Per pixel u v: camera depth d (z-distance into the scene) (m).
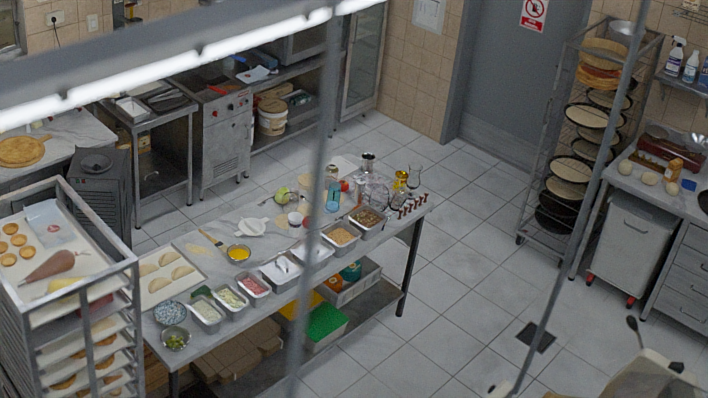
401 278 4.219
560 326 3.705
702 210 3.302
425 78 5.655
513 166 5.296
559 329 3.684
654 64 3.948
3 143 4.189
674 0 3.807
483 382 3.398
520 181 5.102
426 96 5.685
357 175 3.855
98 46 1.269
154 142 5.405
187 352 2.721
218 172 4.992
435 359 3.585
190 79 5.137
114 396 2.620
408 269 3.766
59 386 2.418
